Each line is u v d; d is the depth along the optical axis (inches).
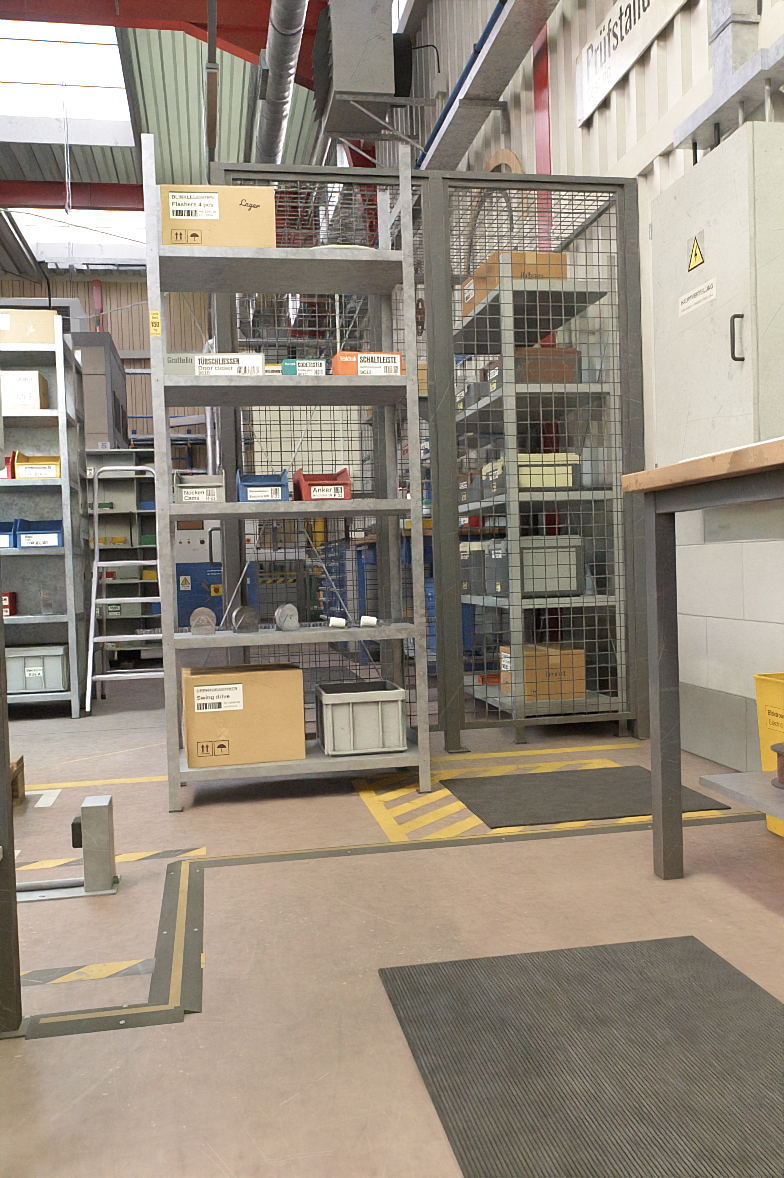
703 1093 52.67
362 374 123.55
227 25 368.50
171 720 118.71
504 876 90.70
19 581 211.41
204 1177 47.25
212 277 126.45
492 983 67.22
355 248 123.25
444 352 148.85
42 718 201.03
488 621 246.08
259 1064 57.84
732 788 84.41
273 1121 51.83
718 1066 55.39
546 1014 62.52
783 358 110.57
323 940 76.67
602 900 83.49
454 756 147.26
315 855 98.76
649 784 124.02
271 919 81.63
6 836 62.28
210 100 341.94
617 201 153.63
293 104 474.98
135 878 93.80
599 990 65.57
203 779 119.69
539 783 126.86
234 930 79.43
